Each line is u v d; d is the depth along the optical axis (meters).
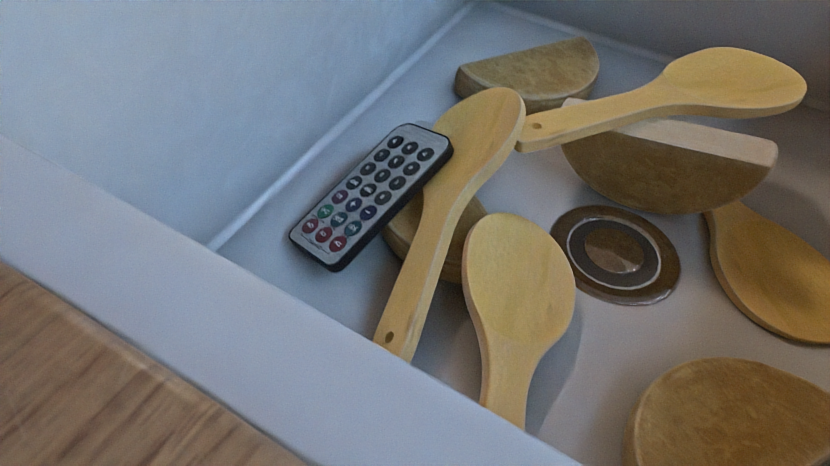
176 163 0.381
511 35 0.652
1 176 0.168
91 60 0.302
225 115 0.403
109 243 0.154
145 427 0.113
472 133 0.450
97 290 0.144
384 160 0.459
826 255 0.460
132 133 0.342
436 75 0.599
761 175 0.419
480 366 0.387
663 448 0.328
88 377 0.119
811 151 0.538
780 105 0.442
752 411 0.345
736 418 0.341
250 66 0.406
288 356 0.134
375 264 0.439
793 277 0.439
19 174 0.169
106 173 0.337
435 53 0.625
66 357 0.122
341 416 0.125
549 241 0.426
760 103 0.447
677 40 0.612
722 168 0.427
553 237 0.460
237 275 0.148
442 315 0.412
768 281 0.435
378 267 0.437
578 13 0.647
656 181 0.456
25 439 0.111
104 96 0.316
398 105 0.565
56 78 0.290
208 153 0.404
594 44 0.645
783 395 0.353
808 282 0.436
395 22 0.558
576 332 0.407
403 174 0.440
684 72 0.479
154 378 0.119
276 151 0.472
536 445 0.123
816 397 0.354
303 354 0.134
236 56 0.390
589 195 0.493
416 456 0.120
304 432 0.123
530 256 0.412
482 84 0.544
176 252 0.152
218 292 0.145
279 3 0.406
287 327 0.139
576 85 0.549
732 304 0.427
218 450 0.110
